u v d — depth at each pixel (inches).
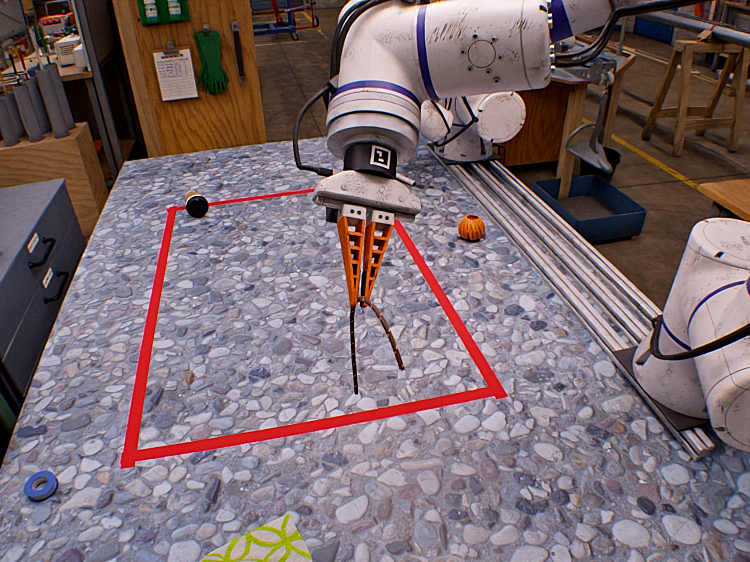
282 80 237.26
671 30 306.02
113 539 27.93
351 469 31.84
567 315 43.50
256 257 52.34
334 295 46.74
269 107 201.61
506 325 42.70
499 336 41.61
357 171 20.42
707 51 141.96
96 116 118.93
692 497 28.93
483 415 35.04
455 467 31.73
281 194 64.15
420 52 19.99
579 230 107.37
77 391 37.54
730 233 29.52
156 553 27.31
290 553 27.09
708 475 30.06
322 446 33.33
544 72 19.36
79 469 31.83
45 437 33.92
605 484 30.15
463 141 66.80
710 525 27.33
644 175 141.59
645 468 30.87
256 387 37.74
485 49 19.21
